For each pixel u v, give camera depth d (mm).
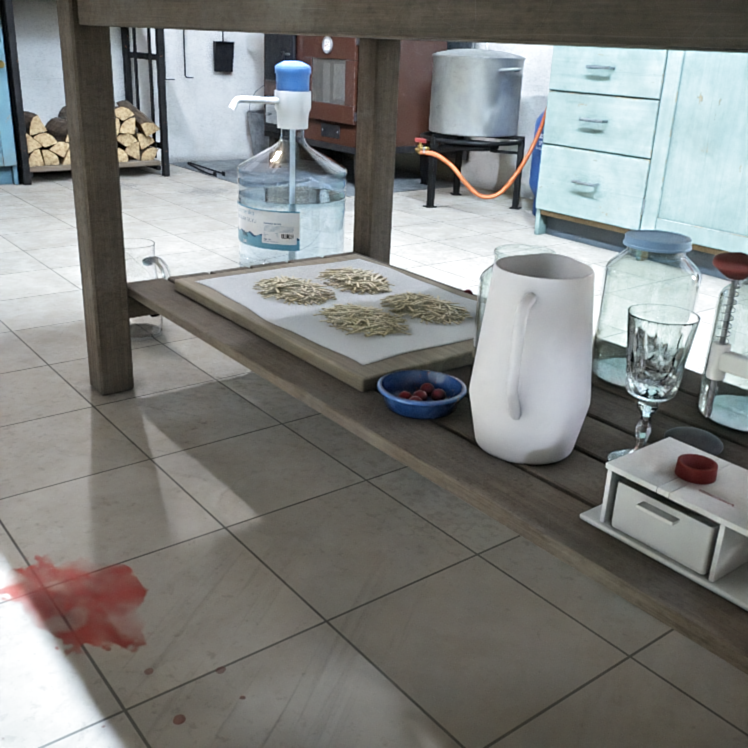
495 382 940
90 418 1505
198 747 821
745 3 518
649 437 1052
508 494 904
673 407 1144
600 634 1005
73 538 1149
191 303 1496
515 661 954
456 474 941
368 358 1206
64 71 1422
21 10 3831
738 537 760
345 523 1212
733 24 526
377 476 1347
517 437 948
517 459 963
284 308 1414
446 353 1243
